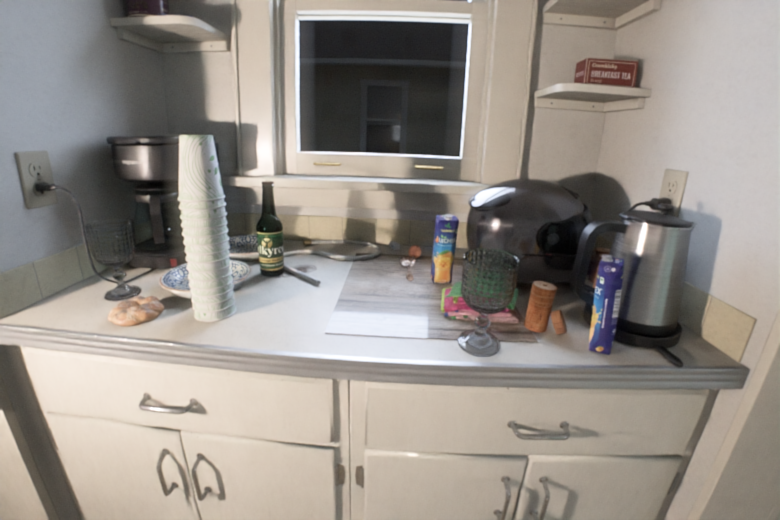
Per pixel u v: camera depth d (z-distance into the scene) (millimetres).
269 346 584
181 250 902
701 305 643
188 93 1058
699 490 611
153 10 843
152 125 1016
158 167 805
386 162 1134
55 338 580
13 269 625
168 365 616
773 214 516
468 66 1043
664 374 546
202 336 600
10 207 620
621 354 585
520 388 597
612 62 832
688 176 698
